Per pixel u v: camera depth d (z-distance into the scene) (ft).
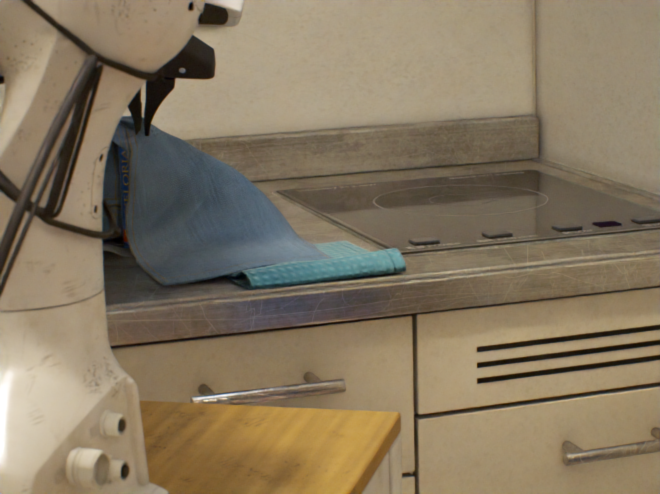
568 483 5.347
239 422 4.178
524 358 5.208
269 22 6.734
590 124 6.748
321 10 6.796
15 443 3.271
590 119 6.744
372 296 4.968
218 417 4.222
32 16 3.254
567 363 5.264
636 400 5.374
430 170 6.964
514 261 5.230
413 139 6.974
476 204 6.117
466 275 5.062
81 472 3.343
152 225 5.449
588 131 6.770
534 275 5.131
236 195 5.490
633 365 5.346
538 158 7.195
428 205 6.120
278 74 6.787
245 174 6.764
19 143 3.314
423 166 7.012
